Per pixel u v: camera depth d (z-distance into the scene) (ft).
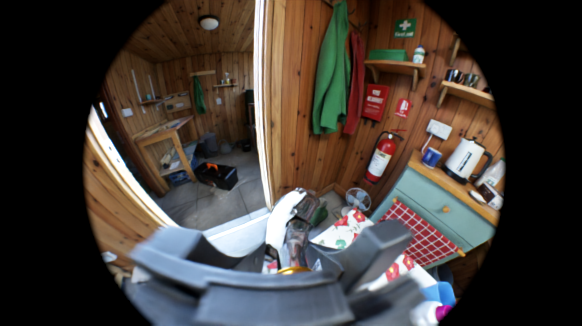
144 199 1.136
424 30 0.740
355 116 2.579
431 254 1.004
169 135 3.042
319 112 2.077
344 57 1.422
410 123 1.890
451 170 1.019
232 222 3.335
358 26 1.403
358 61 1.813
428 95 1.334
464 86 0.574
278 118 1.878
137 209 0.981
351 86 2.187
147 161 2.769
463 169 0.829
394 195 1.751
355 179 3.827
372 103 2.436
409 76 1.492
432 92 1.241
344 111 1.888
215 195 4.173
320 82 1.627
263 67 1.357
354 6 1.092
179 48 2.679
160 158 3.908
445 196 0.951
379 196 3.135
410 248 1.367
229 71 5.734
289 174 2.860
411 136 1.961
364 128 3.010
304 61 1.533
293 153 2.568
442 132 1.287
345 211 3.846
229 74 5.854
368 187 3.436
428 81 1.215
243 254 0.200
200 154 6.925
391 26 1.165
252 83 7.086
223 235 2.899
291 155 2.566
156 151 3.616
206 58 4.435
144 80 2.371
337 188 4.655
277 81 1.502
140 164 2.452
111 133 2.511
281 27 1.003
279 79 1.498
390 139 2.191
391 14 0.985
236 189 4.588
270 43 1.122
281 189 2.992
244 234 3.061
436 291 0.283
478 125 0.675
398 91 1.848
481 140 0.680
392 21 1.077
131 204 0.888
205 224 3.073
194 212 3.341
